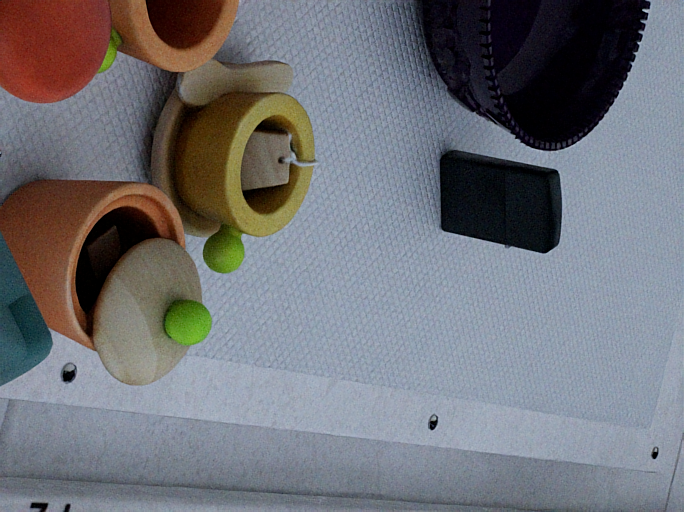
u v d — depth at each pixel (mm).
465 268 903
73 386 690
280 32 748
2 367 61
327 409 831
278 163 705
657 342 1100
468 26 786
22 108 639
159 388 731
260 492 868
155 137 687
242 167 702
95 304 620
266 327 779
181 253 639
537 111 872
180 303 626
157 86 694
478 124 886
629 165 1025
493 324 936
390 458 969
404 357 873
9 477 728
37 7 340
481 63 790
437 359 898
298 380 808
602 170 1000
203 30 650
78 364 690
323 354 818
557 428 1019
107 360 624
